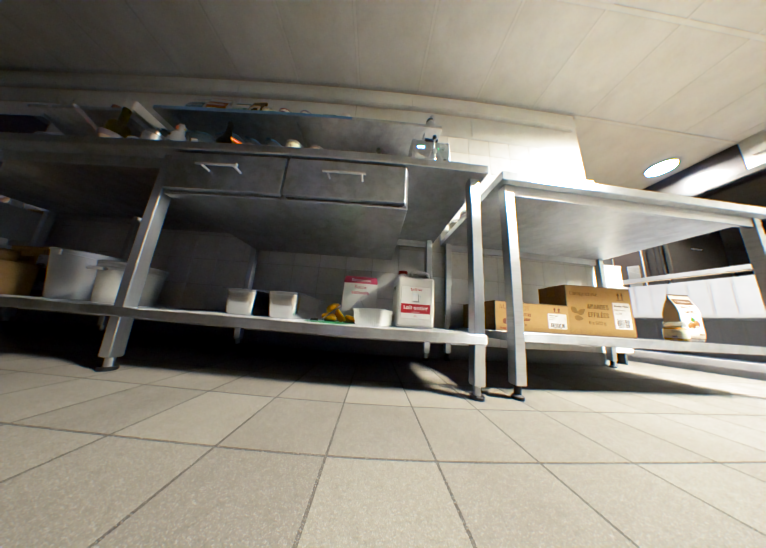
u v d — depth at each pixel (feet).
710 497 0.787
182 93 5.068
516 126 5.338
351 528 0.621
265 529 0.593
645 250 7.841
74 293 2.565
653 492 0.811
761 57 3.849
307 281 4.236
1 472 0.662
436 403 1.721
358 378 2.307
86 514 0.569
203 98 5.096
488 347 4.104
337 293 4.214
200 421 1.140
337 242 3.285
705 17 3.449
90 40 4.447
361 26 4.107
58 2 3.825
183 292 4.078
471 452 1.060
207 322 1.836
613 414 1.632
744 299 4.204
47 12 3.971
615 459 1.033
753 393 2.461
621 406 1.824
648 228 2.961
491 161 5.055
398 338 1.884
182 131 3.409
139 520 0.573
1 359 1.739
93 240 4.210
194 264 4.203
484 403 1.773
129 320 1.903
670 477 0.903
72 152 2.211
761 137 5.269
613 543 0.602
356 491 0.767
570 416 1.565
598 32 3.841
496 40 4.148
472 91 5.196
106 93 5.024
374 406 1.582
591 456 1.055
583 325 2.830
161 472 0.757
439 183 2.442
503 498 0.768
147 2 3.833
